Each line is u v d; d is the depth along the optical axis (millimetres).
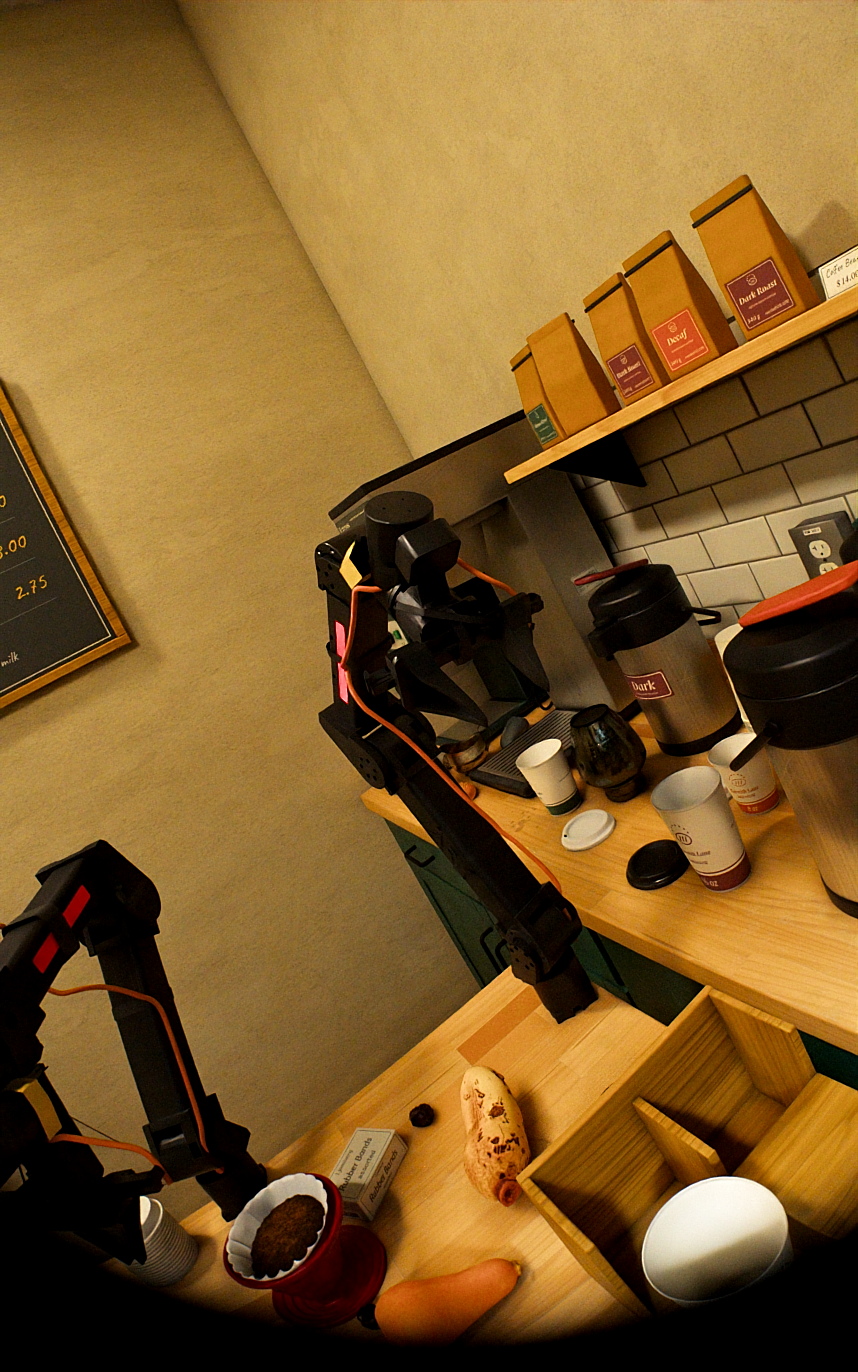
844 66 736
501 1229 518
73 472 1656
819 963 634
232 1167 648
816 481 1038
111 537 1672
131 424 1732
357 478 1969
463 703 515
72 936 628
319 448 1935
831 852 652
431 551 532
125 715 1623
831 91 763
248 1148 1557
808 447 1023
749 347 791
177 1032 694
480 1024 793
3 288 1643
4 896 1447
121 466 1707
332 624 733
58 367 1675
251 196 1966
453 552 555
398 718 808
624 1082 477
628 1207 461
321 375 1972
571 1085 643
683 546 1331
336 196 1746
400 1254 529
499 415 1616
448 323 1613
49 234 1709
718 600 1319
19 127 1708
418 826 1450
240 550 1799
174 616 1706
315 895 1739
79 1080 1435
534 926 720
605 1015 713
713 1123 504
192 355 1825
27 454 1594
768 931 710
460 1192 574
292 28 1553
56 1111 494
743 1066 524
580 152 1103
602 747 1106
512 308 1414
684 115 931
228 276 1900
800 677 604
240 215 1942
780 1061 473
